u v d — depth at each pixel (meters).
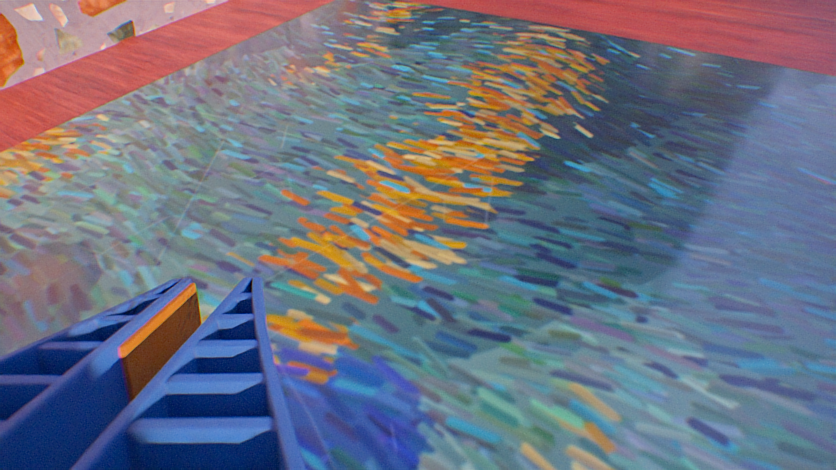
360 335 0.280
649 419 0.235
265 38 0.607
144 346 0.099
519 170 0.383
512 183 0.372
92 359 0.085
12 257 0.343
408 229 0.341
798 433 0.226
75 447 0.079
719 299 0.284
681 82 0.471
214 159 0.418
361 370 0.263
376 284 0.307
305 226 0.349
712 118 0.423
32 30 0.558
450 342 0.273
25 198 0.393
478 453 0.228
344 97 0.484
